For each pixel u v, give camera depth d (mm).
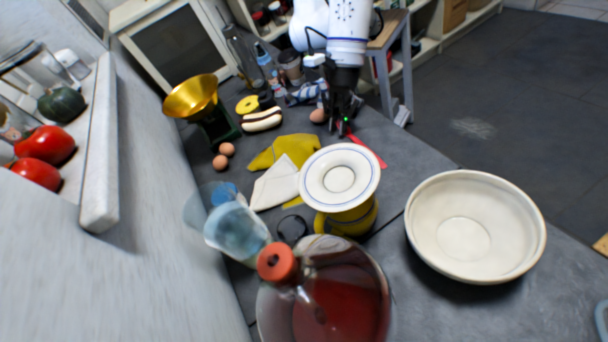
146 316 309
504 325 395
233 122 890
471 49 2129
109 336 253
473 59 2053
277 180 700
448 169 576
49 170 344
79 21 810
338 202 430
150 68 1008
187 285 426
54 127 392
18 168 322
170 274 403
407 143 654
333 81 664
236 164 815
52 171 347
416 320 433
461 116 1765
